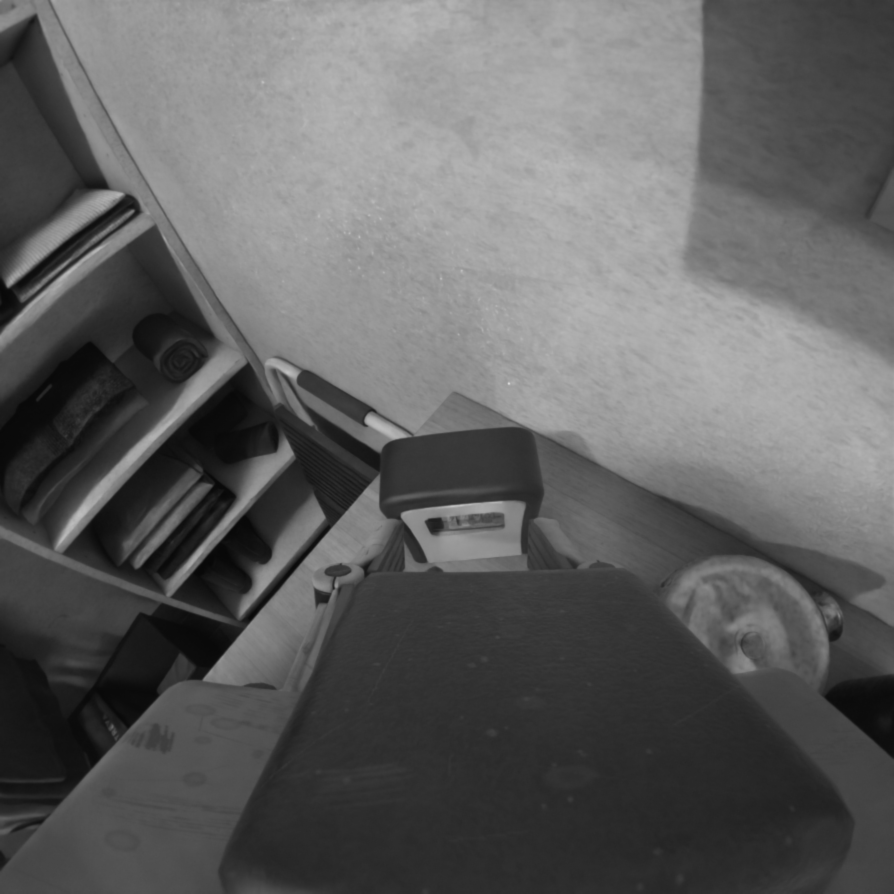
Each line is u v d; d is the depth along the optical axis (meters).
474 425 0.376
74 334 0.738
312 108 0.226
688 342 0.203
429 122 0.193
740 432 0.223
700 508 0.300
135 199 0.497
